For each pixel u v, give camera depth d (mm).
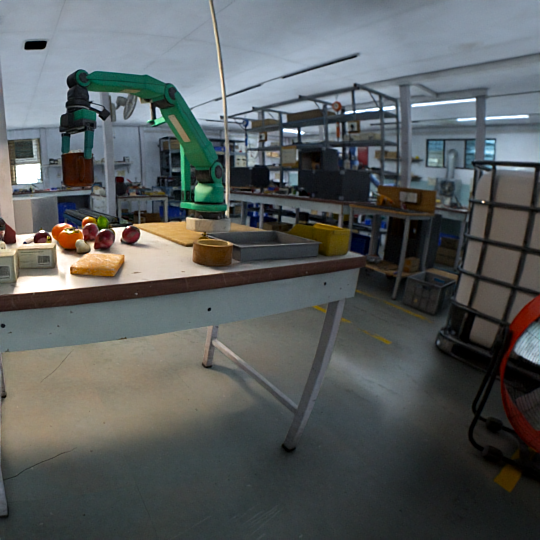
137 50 2607
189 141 954
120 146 7087
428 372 878
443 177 2818
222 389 1286
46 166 6943
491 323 651
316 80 2585
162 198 4000
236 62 2601
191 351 1652
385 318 1485
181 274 630
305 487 686
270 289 637
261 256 671
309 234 709
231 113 5013
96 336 648
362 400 929
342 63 1950
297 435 824
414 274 1547
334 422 887
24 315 629
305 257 662
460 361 819
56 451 1101
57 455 1079
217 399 1229
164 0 1663
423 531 342
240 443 959
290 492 693
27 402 1414
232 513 701
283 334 1632
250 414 1088
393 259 2025
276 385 1214
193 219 1058
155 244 940
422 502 413
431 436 586
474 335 753
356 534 459
